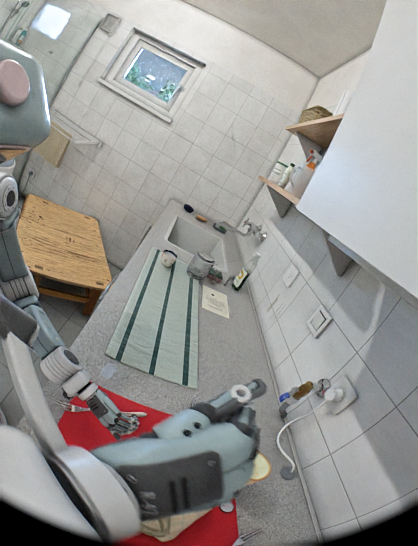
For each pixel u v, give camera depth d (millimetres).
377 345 359
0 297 51
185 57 2190
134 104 2090
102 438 186
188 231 1742
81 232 1713
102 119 2082
